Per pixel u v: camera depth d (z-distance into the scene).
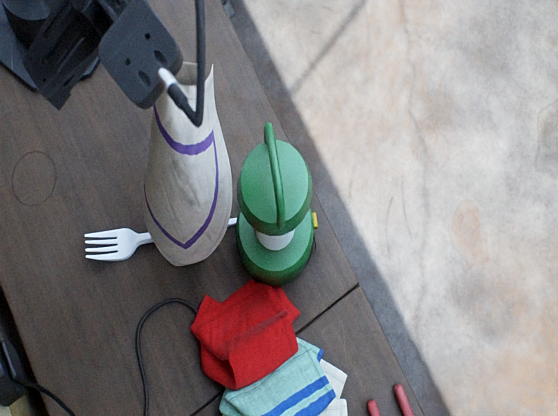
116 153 1.016
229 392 0.913
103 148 1.018
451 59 1.997
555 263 1.858
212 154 0.816
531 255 1.863
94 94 1.038
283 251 0.923
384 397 0.936
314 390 0.912
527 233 1.877
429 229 1.878
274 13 2.029
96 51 0.545
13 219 0.992
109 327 0.956
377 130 1.945
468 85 1.978
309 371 0.925
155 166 0.781
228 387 0.907
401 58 1.997
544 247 1.868
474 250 1.865
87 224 0.990
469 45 2.008
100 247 0.983
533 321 1.821
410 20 2.026
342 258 0.981
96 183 1.005
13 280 0.971
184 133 0.727
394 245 1.867
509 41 2.012
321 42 2.008
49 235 0.986
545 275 1.850
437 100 1.967
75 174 1.008
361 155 1.927
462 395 1.775
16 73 1.035
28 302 0.964
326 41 2.009
